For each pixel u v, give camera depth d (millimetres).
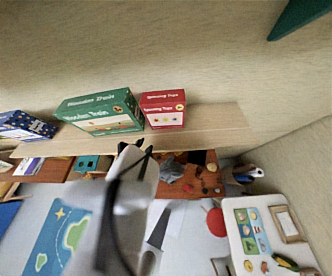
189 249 955
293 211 628
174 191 595
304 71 256
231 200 741
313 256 524
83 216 1197
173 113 261
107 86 297
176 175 463
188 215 1117
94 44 195
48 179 612
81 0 139
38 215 1245
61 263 964
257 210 675
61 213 1234
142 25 174
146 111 253
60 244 1055
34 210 1283
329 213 474
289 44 199
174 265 902
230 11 158
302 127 590
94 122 275
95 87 296
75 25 165
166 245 991
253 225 635
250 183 903
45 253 1018
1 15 142
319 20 161
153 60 235
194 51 219
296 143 631
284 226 604
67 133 387
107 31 178
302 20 131
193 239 995
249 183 916
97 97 238
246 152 1174
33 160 682
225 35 190
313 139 538
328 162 478
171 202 1197
